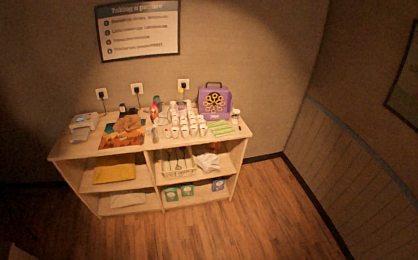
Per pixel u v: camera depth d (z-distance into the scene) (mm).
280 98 1527
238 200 1616
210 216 1468
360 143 1015
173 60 1081
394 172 731
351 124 1092
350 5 812
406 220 583
